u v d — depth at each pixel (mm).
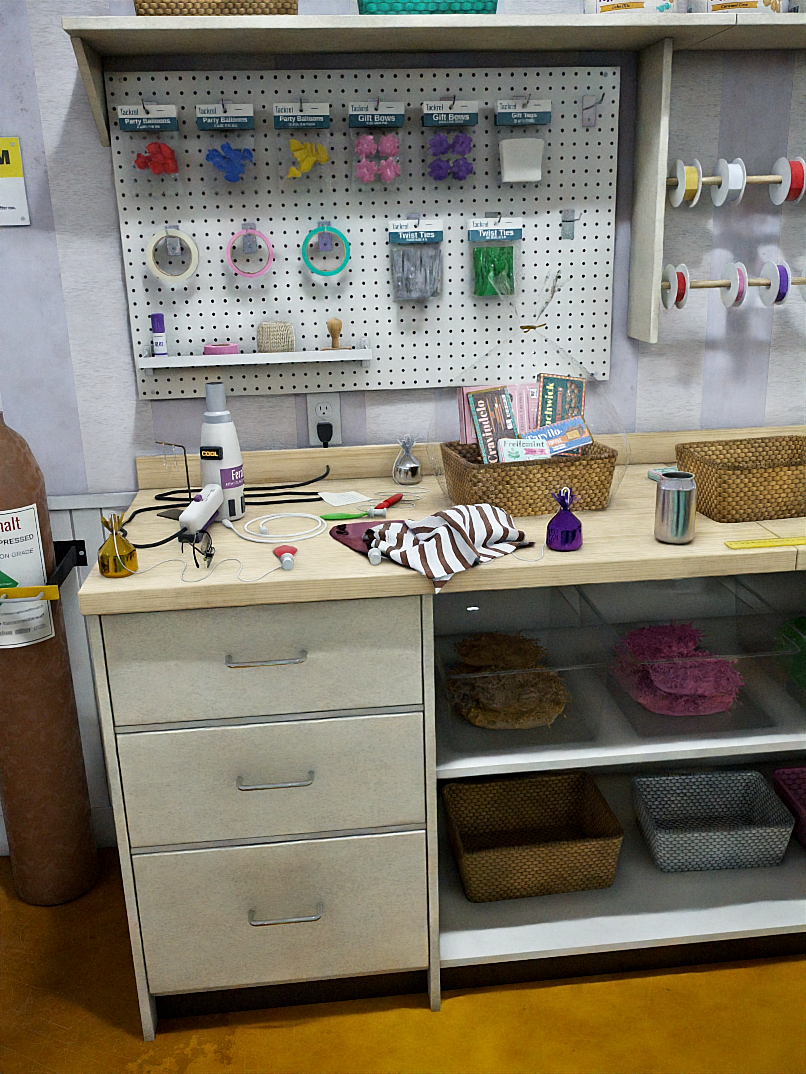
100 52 1827
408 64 1927
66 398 2047
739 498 1740
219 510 1832
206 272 1982
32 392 2036
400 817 1707
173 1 1650
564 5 1926
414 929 1781
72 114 1889
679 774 2221
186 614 1554
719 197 1977
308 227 1977
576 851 1968
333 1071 1717
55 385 2037
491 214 2006
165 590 1518
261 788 1619
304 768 1658
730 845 2042
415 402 2129
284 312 2022
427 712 1652
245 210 1955
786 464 1729
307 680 1611
